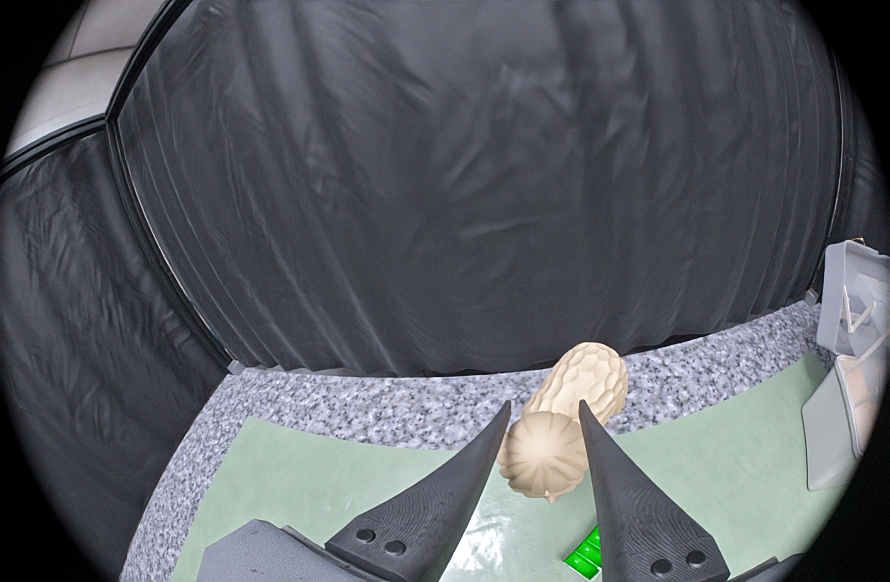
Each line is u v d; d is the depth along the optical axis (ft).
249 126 0.947
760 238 0.820
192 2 0.439
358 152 0.996
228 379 2.053
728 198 0.788
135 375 1.124
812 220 0.571
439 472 0.226
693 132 0.691
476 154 0.939
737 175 0.704
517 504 0.873
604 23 0.561
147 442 1.001
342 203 1.154
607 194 0.973
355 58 0.782
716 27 0.339
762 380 0.730
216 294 1.660
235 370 2.041
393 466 1.173
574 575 0.501
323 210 1.133
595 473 0.204
